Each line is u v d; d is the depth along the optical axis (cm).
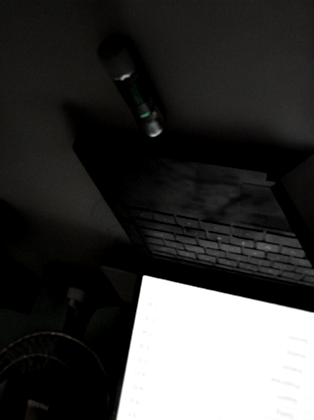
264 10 14.2
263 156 21.8
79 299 61.6
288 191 6.0
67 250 53.3
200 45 16.4
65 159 29.1
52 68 20.2
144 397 41.5
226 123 20.6
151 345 41.7
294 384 38.2
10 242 58.1
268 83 17.3
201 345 40.5
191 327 40.8
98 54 16.8
